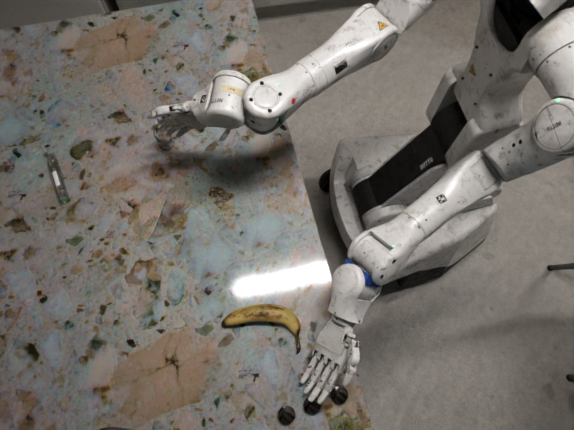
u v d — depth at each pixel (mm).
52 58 1253
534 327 1815
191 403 959
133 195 1120
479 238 1729
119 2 1954
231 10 1338
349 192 1663
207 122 898
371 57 942
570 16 722
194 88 1237
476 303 1840
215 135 1188
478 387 1726
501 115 1007
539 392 1729
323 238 1912
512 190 2027
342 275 921
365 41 906
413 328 1795
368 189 1501
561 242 1948
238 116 852
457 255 1686
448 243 1528
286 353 1002
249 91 842
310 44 2269
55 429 931
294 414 950
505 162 884
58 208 1100
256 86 847
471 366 1752
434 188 962
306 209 1125
